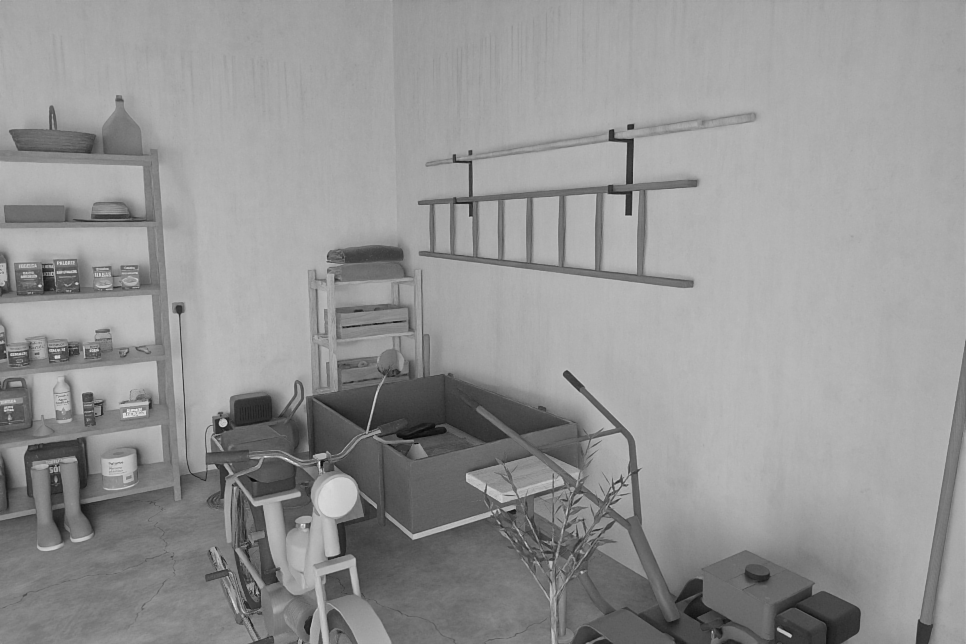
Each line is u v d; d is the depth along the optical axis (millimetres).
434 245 4611
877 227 2156
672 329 2900
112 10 3949
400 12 4765
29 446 3814
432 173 4558
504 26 3747
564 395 3553
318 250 4769
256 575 2567
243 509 3049
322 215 4757
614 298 3183
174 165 4215
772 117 2432
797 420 2441
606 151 3153
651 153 2923
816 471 2395
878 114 2127
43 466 3589
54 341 3684
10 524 3738
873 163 2151
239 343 4548
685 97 2749
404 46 4754
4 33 3692
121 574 3206
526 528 2750
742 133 2540
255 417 4375
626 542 3243
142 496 4107
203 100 4263
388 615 2865
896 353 2137
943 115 1975
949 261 1992
